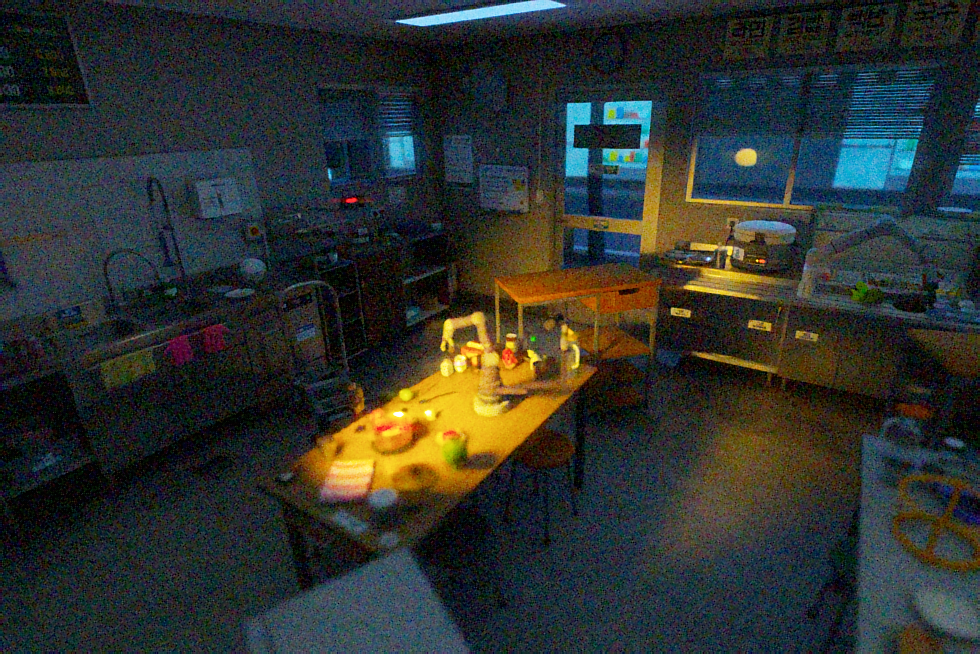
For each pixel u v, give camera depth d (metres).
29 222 3.008
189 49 3.542
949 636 1.377
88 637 2.256
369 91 4.910
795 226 4.149
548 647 2.176
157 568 2.596
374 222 5.230
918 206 3.694
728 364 4.551
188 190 3.699
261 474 3.267
